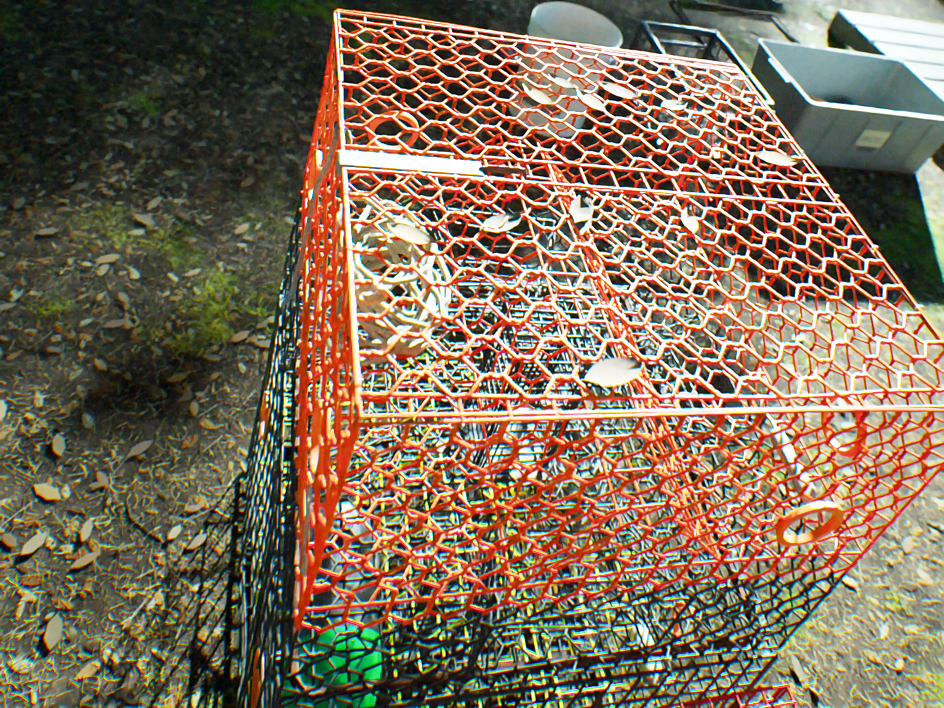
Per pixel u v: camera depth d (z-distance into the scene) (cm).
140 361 173.3
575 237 114.4
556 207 252.6
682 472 76.5
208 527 150.0
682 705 99.6
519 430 112.8
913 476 87.3
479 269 78.1
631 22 377.2
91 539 143.2
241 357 180.5
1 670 125.3
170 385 170.7
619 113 308.4
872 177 320.1
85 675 127.5
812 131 303.2
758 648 106.1
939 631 171.9
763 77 322.3
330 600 111.5
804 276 257.7
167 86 249.9
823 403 104.0
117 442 158.1
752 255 259.3
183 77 255.6
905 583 179.0
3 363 164.9
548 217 247.7
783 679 155.4
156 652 132.4
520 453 115.9
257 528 132.6
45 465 151.2
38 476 149.3
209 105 247.9
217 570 144.6
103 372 169.0
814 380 78.7
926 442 214.3
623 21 375.8
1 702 122.2
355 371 65.9
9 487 146.5
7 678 124.7
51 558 139.2
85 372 168.0
